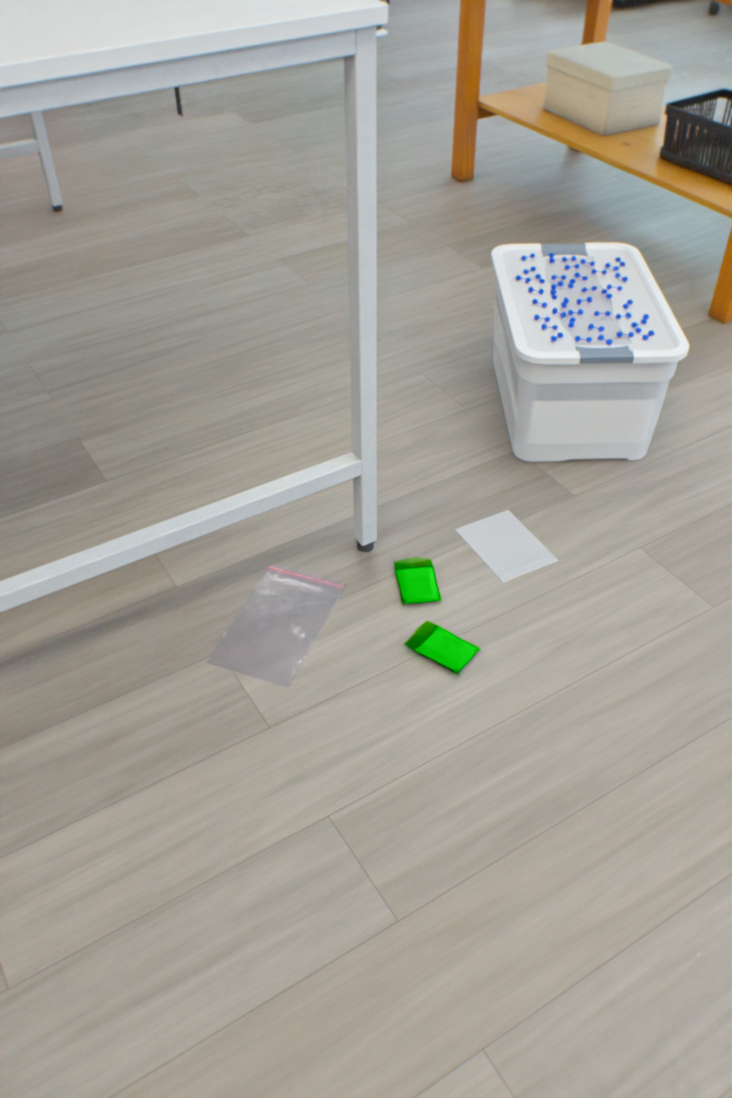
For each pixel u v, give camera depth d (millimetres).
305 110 3586
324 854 1258
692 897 1208
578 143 2604
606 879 1228
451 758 1371
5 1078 1056
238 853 1261
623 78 2551
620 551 1702
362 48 1139
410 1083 1048
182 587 1644
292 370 2179
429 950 1160
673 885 1220
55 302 2441
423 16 4657
